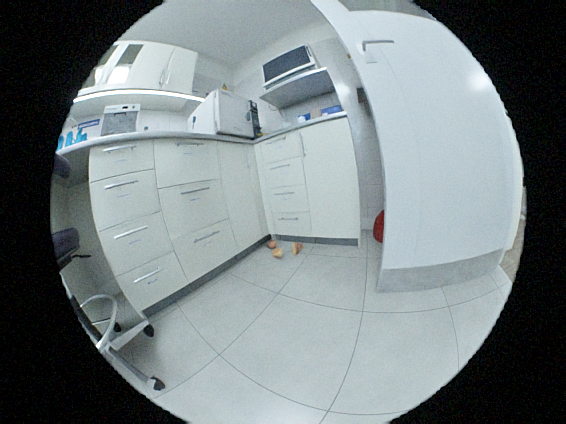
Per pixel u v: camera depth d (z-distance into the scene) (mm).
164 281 441
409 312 291
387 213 387
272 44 1006
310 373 202
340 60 803
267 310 494
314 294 556
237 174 921
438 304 235
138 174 376
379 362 168
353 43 249
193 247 620
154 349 166
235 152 901
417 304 302
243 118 922
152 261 412
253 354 282
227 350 286
